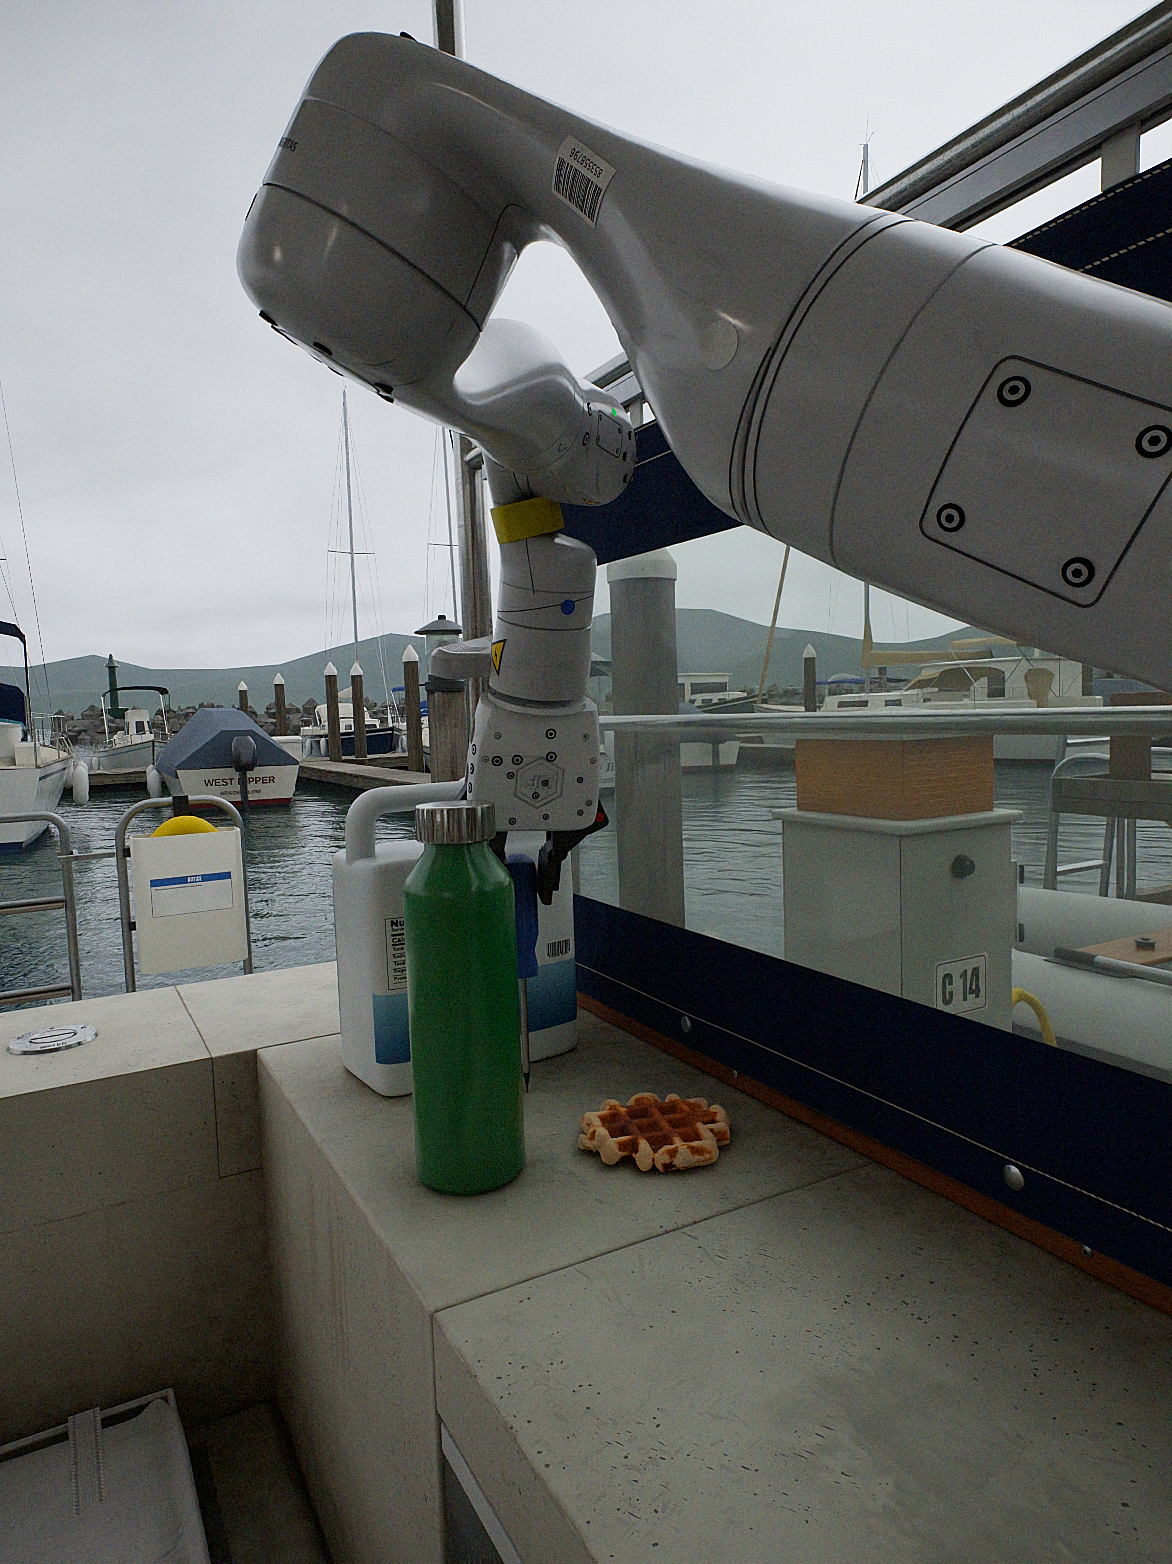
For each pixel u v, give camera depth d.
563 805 0.766
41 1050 0.987
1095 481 0.225
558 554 0.689
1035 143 0.514
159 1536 0.765
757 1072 0.789
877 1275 0.558
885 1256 0.577
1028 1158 0.572
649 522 0.868
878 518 0.260
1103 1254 0.536
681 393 0.284
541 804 0.762
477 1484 0.497
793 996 0.744
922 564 0.261
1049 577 0.238
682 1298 0.543
